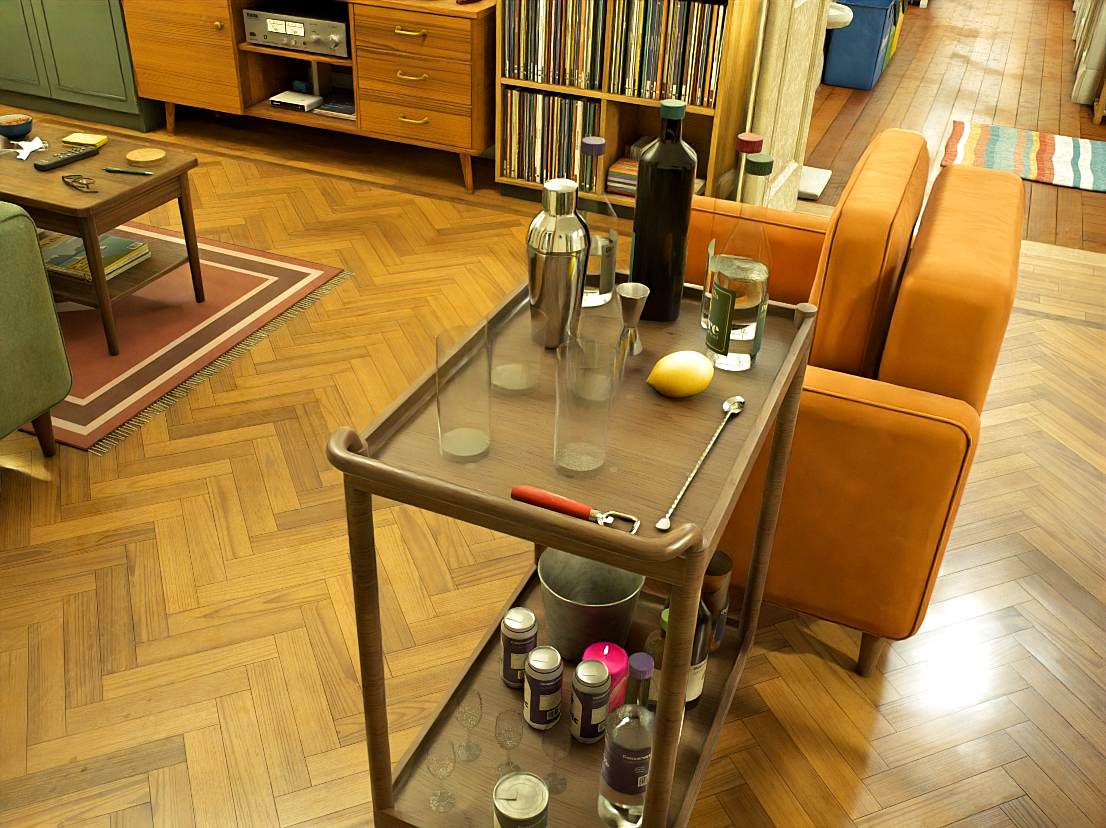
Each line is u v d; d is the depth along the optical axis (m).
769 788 1.702
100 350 2.805
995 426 2.647
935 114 4.930
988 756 1.772
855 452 1.632
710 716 1.663
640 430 1.254
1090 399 2.774
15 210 2.109
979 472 2.474
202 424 2.535
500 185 3.956
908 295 1.567
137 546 2.151
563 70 3.526
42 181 2.658
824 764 1.746
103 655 1.896
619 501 1.136
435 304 3.110
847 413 1.609
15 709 1.786
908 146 1.851
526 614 1.657
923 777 1.731
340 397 2.658
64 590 2.035
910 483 1.622
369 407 2.623
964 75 5.551
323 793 1.666
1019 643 2.000
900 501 1.645
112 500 2.275
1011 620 2.053
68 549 2.136
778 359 1.412
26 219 2.126
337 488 2.338
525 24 3.498
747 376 1.371
